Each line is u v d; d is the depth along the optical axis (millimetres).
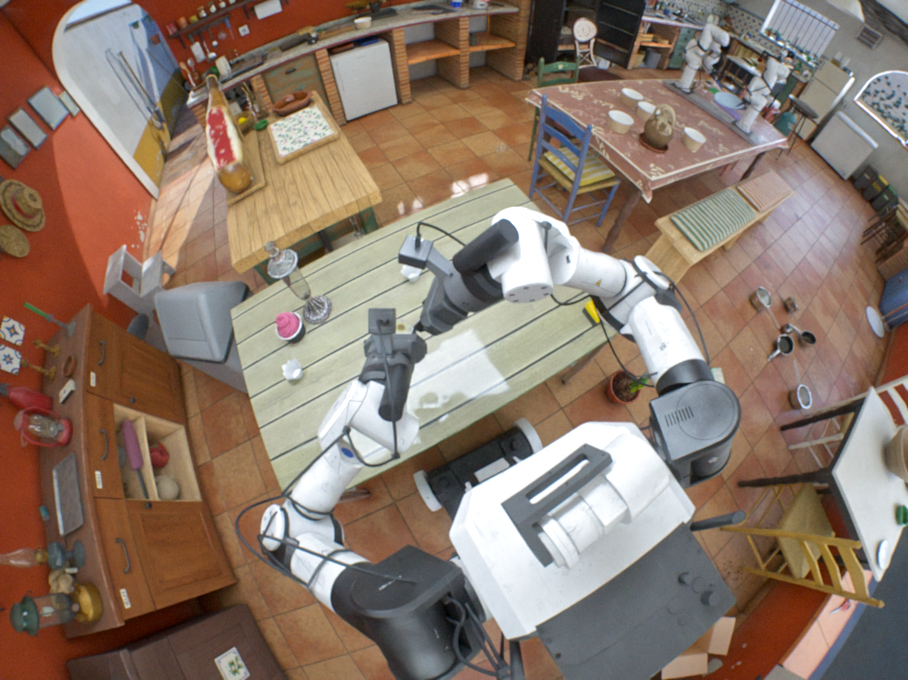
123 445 1157
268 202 1104
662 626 216
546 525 211
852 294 1994
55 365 885
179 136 3189
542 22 2315
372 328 525
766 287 1992
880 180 2421
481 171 2403
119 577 629
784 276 2045
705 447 304
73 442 749
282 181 1152
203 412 1664
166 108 3131
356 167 1156
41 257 972
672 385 398
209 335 1066
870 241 2378
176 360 1722
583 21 2043
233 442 1599
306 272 1132
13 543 427
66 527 605
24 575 408
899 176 2181
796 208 2457
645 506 217
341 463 454
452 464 1398
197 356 1111
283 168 1190
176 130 3302
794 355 1751
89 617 451
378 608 245
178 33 1380
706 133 1615
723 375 1717
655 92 1820
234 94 2248
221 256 2148
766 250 2154
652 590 240
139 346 1378
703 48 1444
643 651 205
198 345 1087
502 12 2306
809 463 1424
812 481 913
